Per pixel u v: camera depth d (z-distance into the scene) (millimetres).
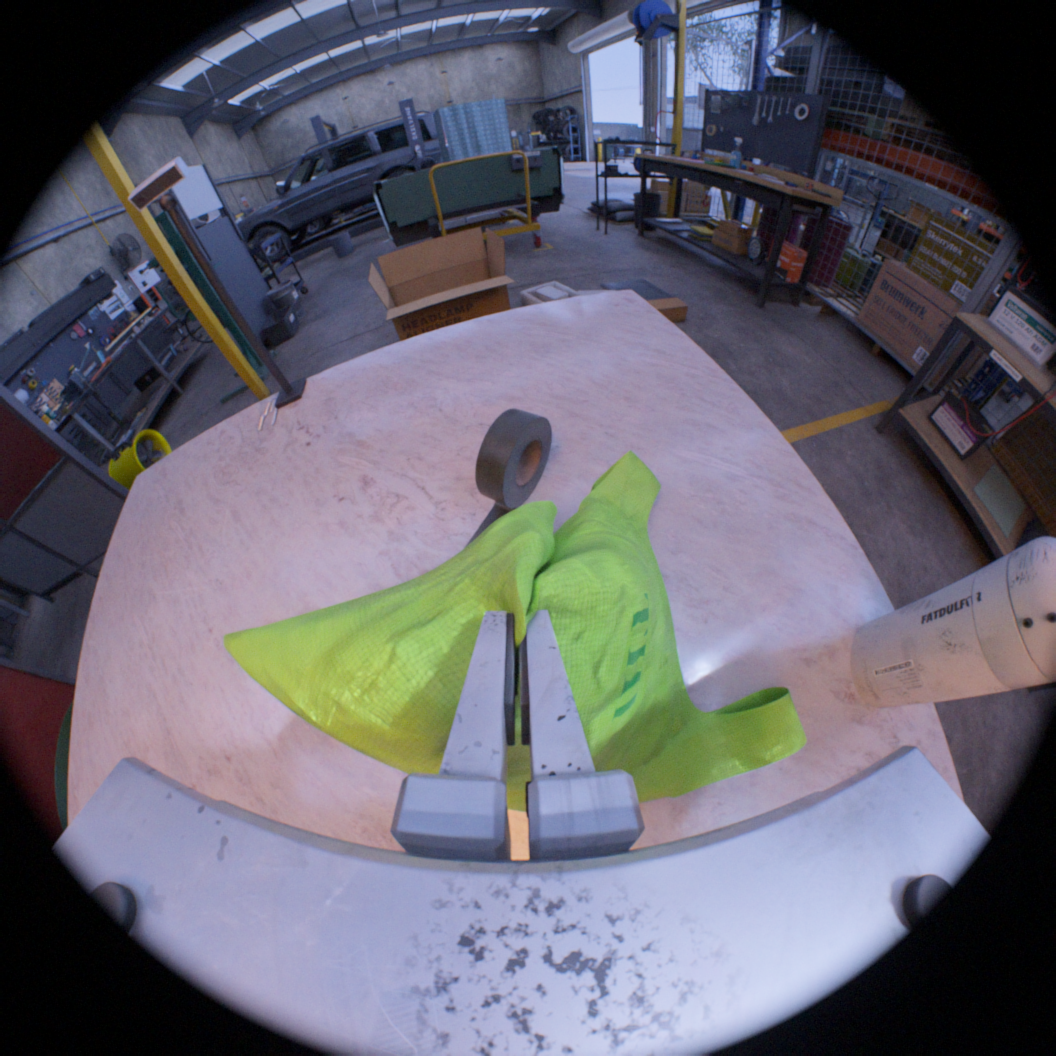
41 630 1211
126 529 457
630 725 164
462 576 132
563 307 569
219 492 446
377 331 2162
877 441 1159
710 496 330
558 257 2527
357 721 110
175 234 1112
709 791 193
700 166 1573
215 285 330
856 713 190
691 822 182
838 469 1118
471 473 385
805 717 204
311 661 118
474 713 59
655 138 5990
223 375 2458
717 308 1853
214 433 549
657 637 195
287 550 365
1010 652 65
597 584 122
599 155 9218
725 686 235
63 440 714
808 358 1521
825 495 308
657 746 192
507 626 88
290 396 528
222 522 409
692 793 195
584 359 473
